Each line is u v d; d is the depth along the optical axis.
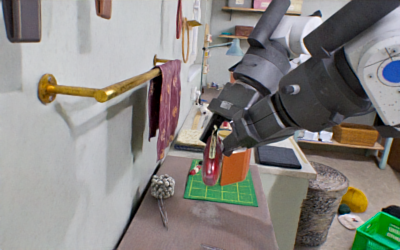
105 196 0.608
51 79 0.364
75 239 0.491
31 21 0.239
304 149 3.852
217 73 3.740
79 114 0.458
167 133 0.746
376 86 0.296
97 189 0.562
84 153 0.490
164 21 0.995
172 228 0.744
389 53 0.274
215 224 0.774
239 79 0.556
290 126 0.393
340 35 0.320
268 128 0.396
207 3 2.768
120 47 0.605
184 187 0.951
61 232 0.442
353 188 2.529
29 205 0.357
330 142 3.470
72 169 0.454
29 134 0.342
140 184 0.895
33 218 0.368
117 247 0.730
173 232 0.729
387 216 2.122
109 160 0.609
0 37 0.284
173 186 0.878
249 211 0.847
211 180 0.483
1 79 0.291
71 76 0.422
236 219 0.804
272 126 0.392
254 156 1.372
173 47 1.215
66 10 0.393
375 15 0.298
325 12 3.437
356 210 2.427
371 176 3.188
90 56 0.475
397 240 2.089
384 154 3.364
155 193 0.871
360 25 0.308
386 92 0.295
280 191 1.294
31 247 0.370
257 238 0.734
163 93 0.637
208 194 0.914
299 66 0.375
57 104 0.394
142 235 0.709
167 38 1.074
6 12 0.222
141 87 0.793
